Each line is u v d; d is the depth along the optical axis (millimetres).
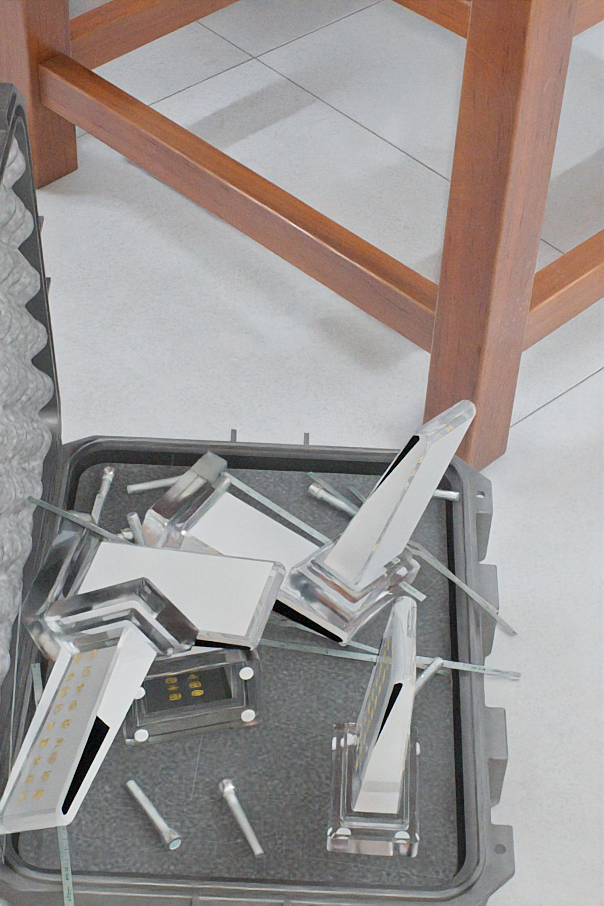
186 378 1672
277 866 1165
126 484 1403
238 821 1179
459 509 1382
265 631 1303
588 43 2106
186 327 1723
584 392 1678
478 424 1545
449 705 1261
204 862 1165
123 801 1196
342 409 1650
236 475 1414
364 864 1168
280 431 1627
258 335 1719
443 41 2098
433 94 2019
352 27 2112
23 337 1255
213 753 1226
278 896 1137
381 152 1937
